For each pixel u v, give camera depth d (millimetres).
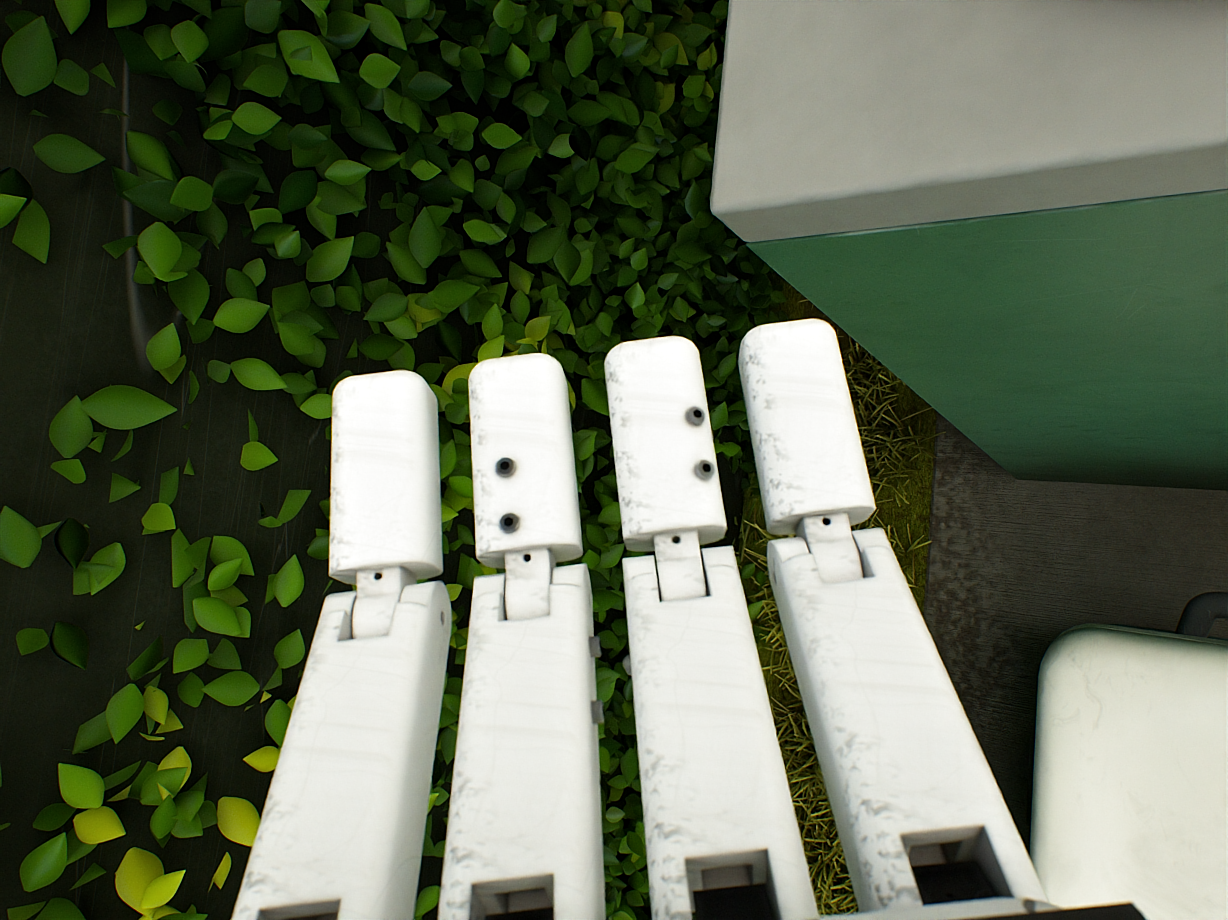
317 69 469
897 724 81
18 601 405
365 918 73
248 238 501
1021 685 968
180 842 480
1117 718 585
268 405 517
